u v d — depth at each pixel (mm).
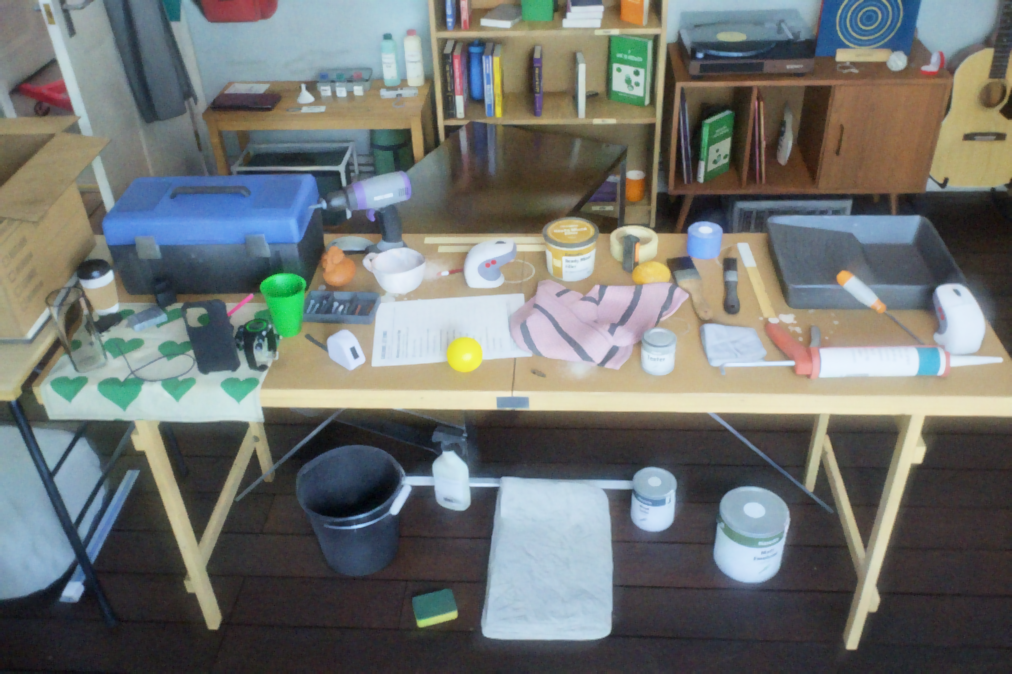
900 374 1637
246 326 1703
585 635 2107
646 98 3433
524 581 2214
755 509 2197
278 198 1913
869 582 1939
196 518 2467
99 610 2237
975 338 1676
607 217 3355
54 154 1830
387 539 2253
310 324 1864
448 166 3099
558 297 1893
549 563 2263
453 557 2326
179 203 1917
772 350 1737
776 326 1757
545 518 2371
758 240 2058
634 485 2344
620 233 2044
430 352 1771
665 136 3505
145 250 1896
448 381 1700
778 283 1917
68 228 1945
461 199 2907
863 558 2058
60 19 2781
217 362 1727
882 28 3186
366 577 2286
